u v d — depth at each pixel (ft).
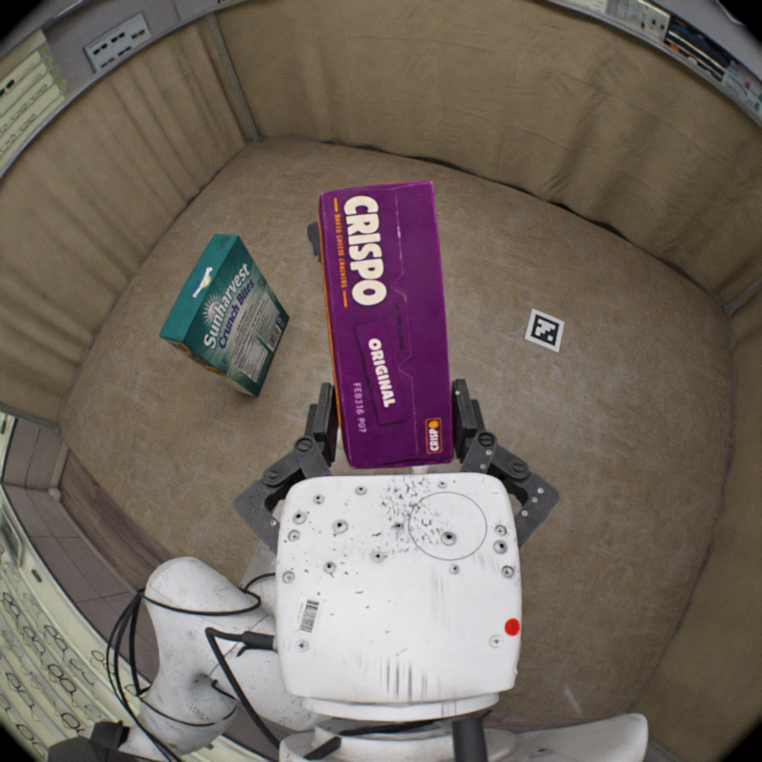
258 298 2.048
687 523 1.799
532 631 1.737
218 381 2.458
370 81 2.367
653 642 1.507
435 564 0.371
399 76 2.194
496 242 2.671
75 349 2.574
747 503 1.446
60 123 1.216
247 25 1.830
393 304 0.578
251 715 0.308
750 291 1.845
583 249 2.612
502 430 2.195
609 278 2.505
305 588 0.358
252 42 2.064
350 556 0.385
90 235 2.204
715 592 1.312
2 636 1.082
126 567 4.237
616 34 0.930
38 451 4.010
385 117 2.722
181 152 2.735
